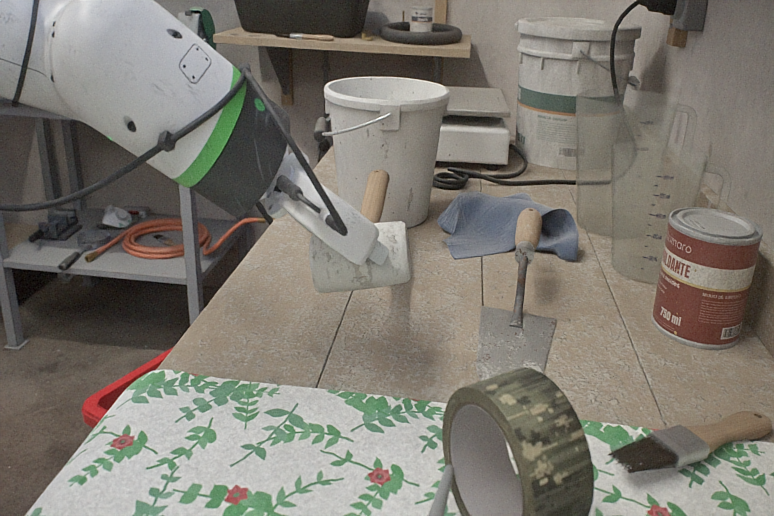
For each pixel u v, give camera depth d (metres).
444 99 1.003
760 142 0.899
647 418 0.639
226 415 0.615
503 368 0.701
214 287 2.906
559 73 1.335
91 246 2.443
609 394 0.672
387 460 0.566
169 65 0.516
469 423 0.510
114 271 2.264
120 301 2.764
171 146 0.526
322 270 0.679
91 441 0.583
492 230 1.024
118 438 0.577
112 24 0.490
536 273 0.925
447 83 2.492
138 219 2.669
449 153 1.353
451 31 2.118
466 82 2.481
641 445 0.568
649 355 0.742
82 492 0.518
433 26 2.342
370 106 0.958
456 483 0.506
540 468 0.428
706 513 0.527
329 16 2.122
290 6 2.124
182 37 0.532
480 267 0.937
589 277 0.919
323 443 0.584
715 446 0.581
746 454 0.592
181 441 0.580
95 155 2.785
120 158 2.774
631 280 0.916
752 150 0.922
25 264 2.298
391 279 0.683
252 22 2.168
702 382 0.698
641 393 0.676
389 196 1.021
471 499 0.504
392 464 0.562
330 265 0.677
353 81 1.116
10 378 2.255
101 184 0.548
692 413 0.649
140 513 0.506
